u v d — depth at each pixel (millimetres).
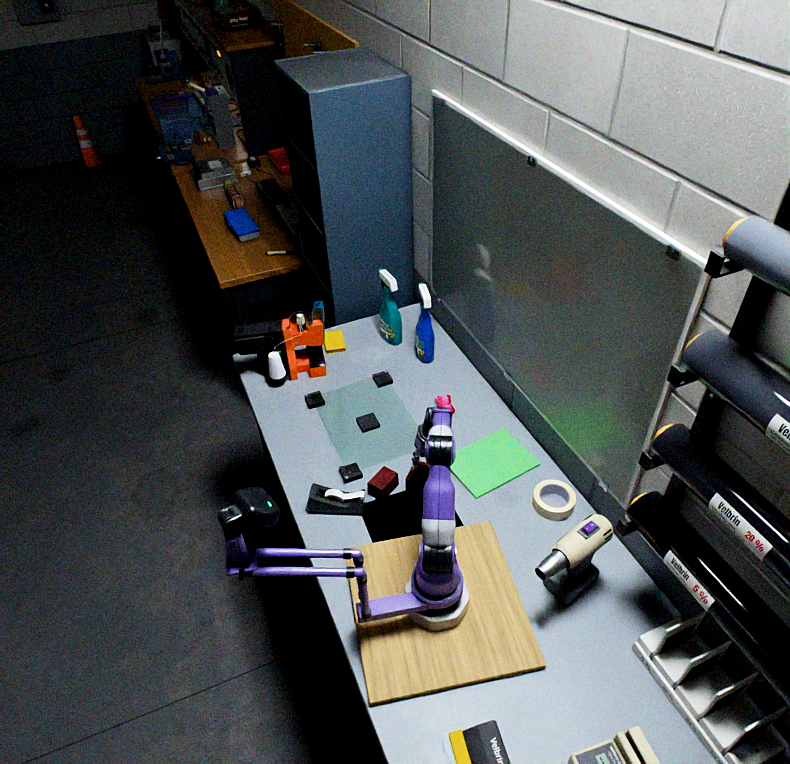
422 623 1453
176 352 3755
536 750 1277
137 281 4367
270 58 3343
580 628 1464
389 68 2033
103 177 5715
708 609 1193
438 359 2209
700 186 1075
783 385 941
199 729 2177
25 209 5289
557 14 1278
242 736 2155
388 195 2197
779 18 864
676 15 1018
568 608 1502
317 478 1829
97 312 4103
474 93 1663
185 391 3490
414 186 2213
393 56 2060
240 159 3610
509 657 1403
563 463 1803
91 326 3988
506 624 1460
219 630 2443
